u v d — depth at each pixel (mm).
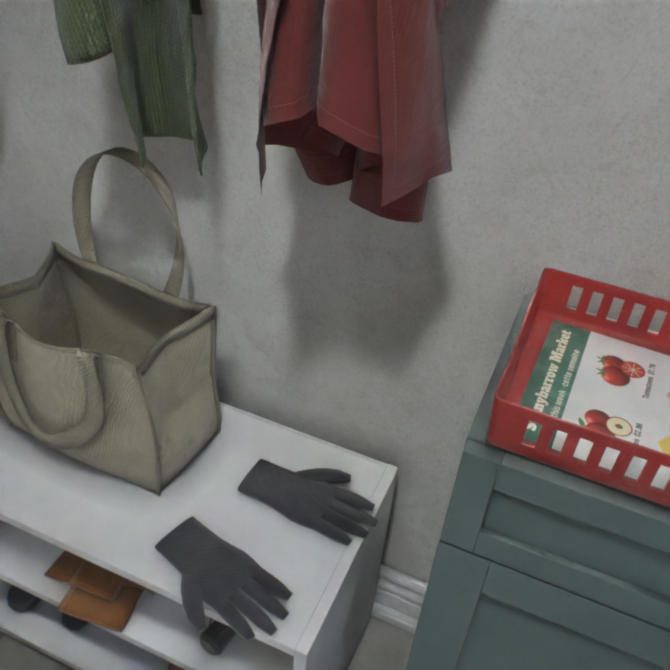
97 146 1157
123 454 1099
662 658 794
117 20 799
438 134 748
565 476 724
